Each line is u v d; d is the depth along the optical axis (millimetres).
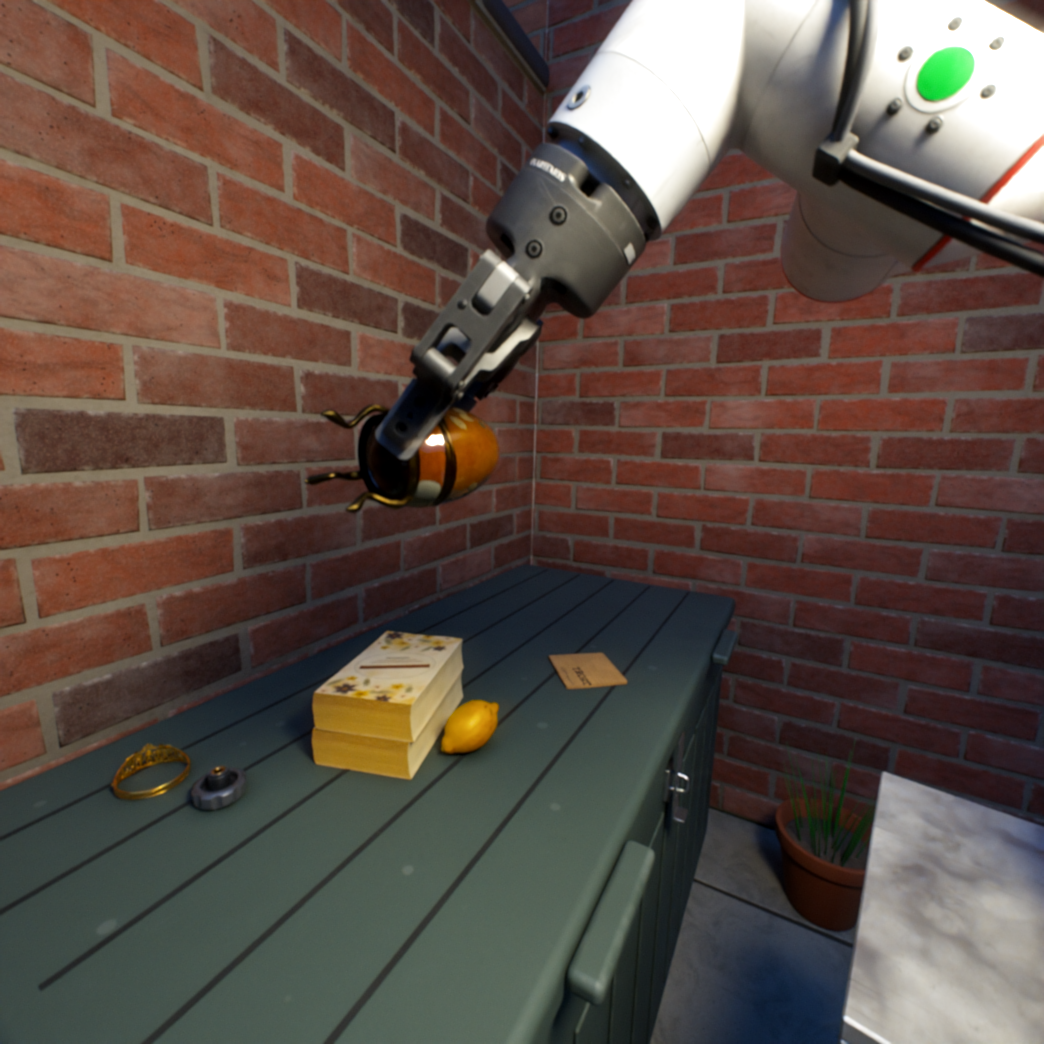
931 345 1014
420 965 345
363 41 816
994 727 1048
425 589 1100
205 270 647
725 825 1298
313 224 773
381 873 416
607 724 639
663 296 1242
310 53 738
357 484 903
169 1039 300
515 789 518
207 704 662
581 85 240
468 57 1043
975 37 191
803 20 208
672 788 686
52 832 450
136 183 572
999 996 326
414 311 981
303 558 822
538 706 677
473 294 224
